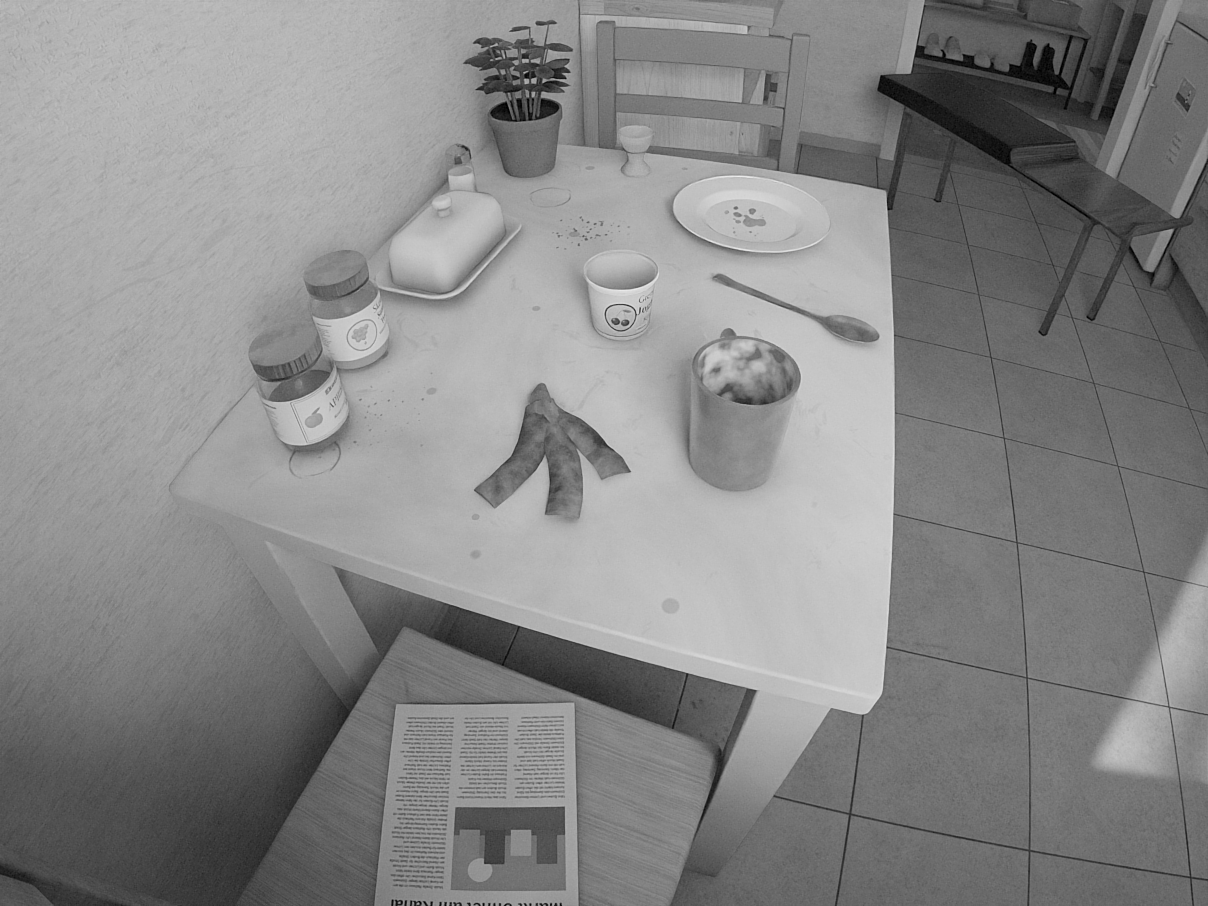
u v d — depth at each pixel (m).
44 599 0.471
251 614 0.745
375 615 1.041
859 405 0.606
